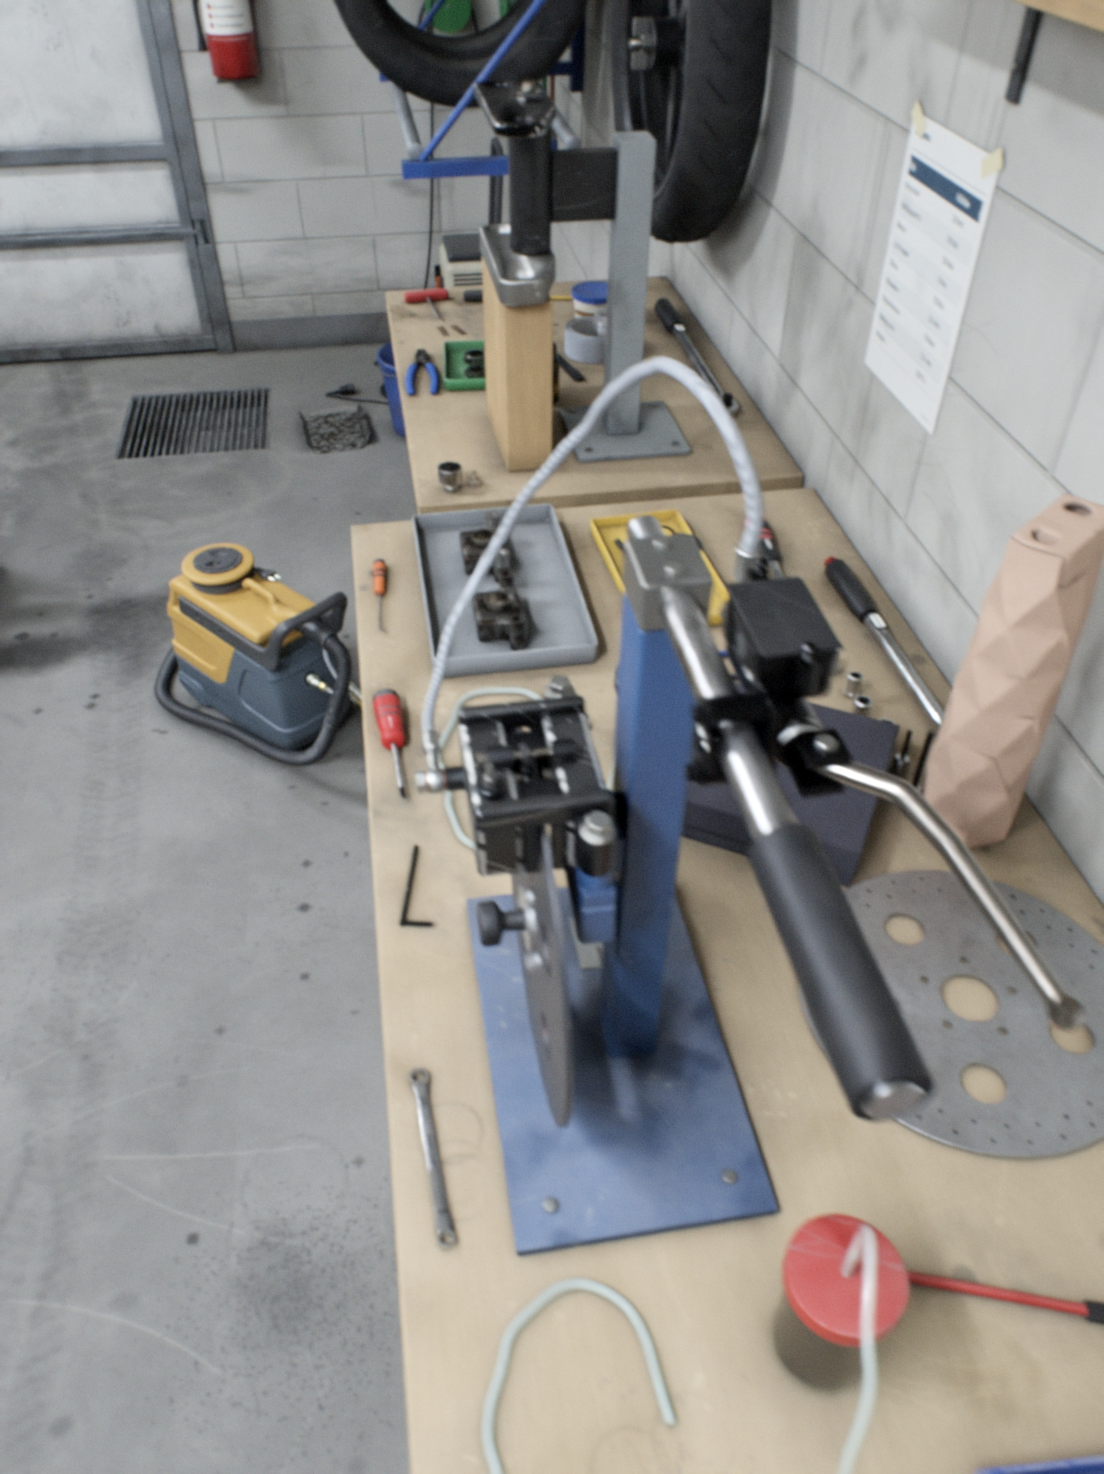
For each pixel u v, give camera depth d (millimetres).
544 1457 727
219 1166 1820
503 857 708
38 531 3304
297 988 2082
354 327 4300
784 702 550
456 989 1002
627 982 867
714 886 1092
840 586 1448
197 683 2660
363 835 2376
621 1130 888
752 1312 794
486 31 2758
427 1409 748
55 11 3537
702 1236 835
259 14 3596
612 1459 726
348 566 3161
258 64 3609
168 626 2945
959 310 1220
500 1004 978
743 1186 854
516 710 755
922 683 1298
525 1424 741
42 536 3283
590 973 1003
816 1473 720
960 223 1199
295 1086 1929
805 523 1606
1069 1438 735
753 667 541
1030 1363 769
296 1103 1905
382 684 1329
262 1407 1555
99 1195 1784
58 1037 2003
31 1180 1803
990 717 1022
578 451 1750
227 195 3927
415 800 1182
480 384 1930
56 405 3941
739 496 1664
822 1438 735
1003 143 1109
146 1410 1553
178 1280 1685
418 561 1483
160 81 3683
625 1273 815
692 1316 792
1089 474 1030
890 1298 695
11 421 3847
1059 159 1025
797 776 538
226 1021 2028
